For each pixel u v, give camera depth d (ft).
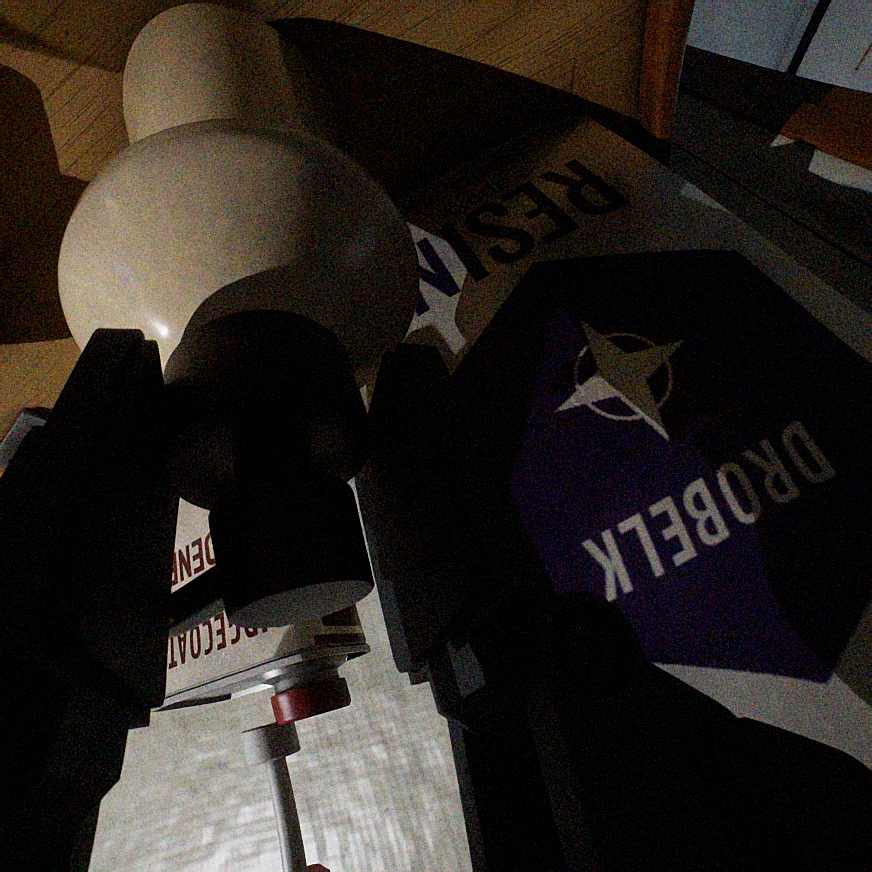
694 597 0.278
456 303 0.475
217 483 0.186
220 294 0.174
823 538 0.255
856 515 0.252
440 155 0.564
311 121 0.303
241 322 0.171
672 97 0.527
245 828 0.848
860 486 0.257
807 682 0.229
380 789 0.783
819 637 0.235
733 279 0.357
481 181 0.550
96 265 0.166
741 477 0.294
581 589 0.314
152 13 0.339
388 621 0.192
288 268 0.184
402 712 0.838
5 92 0.349
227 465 0.178
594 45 0.483
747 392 0.315
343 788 0.810
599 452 0.349
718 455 0.308
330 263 0.197
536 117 0.551
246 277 0.176
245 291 0.178
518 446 0.381
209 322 0.172
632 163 0.474
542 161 0.522
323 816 0.799
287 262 0.183
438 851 0.696
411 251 0.241
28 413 0.635
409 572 0.164
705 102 1.175
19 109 0.359
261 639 0.521
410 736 0.811
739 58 3.323
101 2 0.326
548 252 0.454
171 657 0.567
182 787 0.951
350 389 0.186
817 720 0.221
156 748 1.029
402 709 0.841
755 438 0.300
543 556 0.336
